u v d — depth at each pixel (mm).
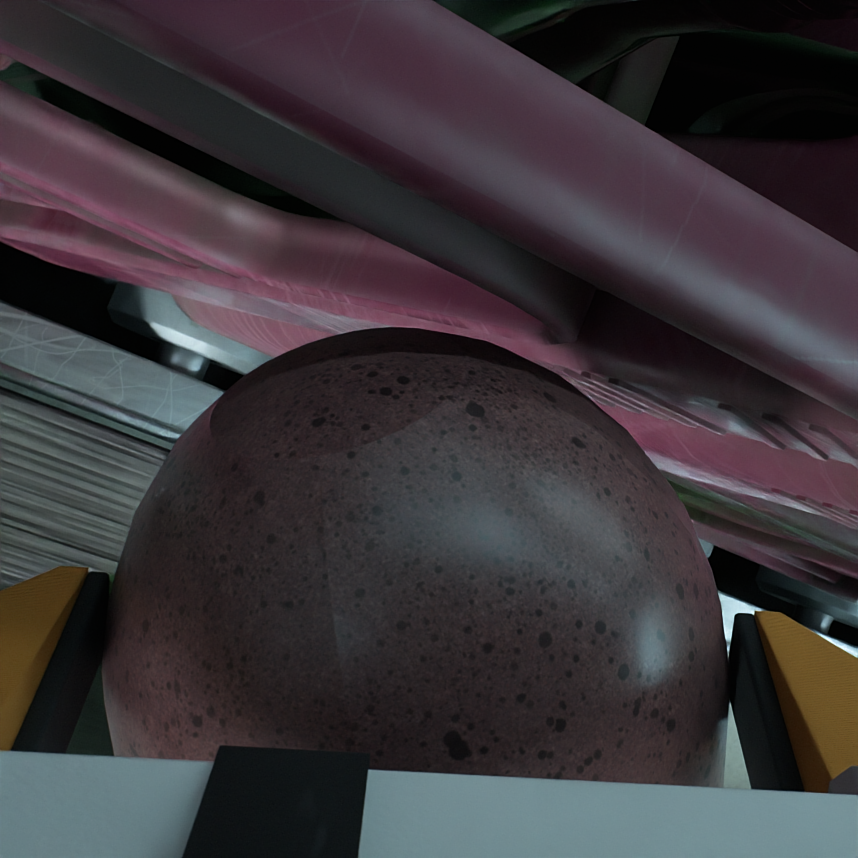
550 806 120
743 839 120
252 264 322
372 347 170
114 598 171
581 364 252
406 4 149
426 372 167
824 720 161
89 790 116
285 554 156
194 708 158
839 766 152
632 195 164
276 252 320
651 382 240
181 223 318
